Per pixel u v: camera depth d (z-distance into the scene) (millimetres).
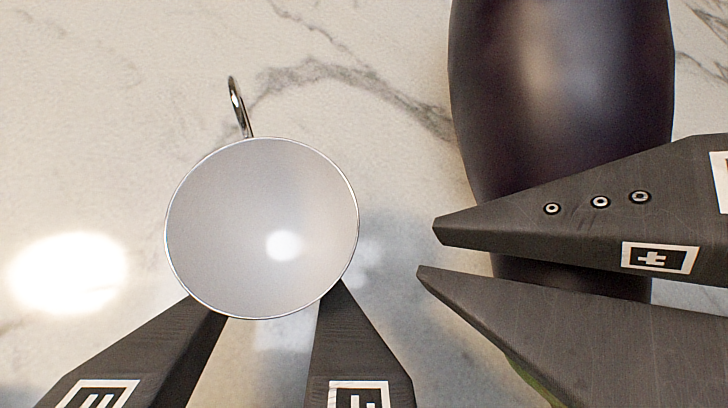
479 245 101
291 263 163
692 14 329
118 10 223
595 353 61
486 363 183
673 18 322
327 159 122
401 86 240
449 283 87
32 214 172
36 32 208
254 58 228
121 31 218
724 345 53
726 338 53
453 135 232
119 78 206
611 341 61
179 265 105
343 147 215
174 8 231
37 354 152
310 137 214
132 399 86
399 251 197
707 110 284
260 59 228
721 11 339
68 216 175
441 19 270
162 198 185
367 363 99
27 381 149
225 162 124
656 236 68
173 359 99
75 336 157
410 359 177
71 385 89
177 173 192
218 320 127
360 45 247
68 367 153
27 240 168
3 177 176
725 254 63
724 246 62
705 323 55
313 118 219
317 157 125
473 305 80
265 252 164
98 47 211
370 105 230
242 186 142
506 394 179
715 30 326
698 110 282
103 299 164
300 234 168
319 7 253
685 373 53
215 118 207
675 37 312
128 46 215
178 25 227
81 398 86
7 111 188
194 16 232
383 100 233
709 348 53
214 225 137
